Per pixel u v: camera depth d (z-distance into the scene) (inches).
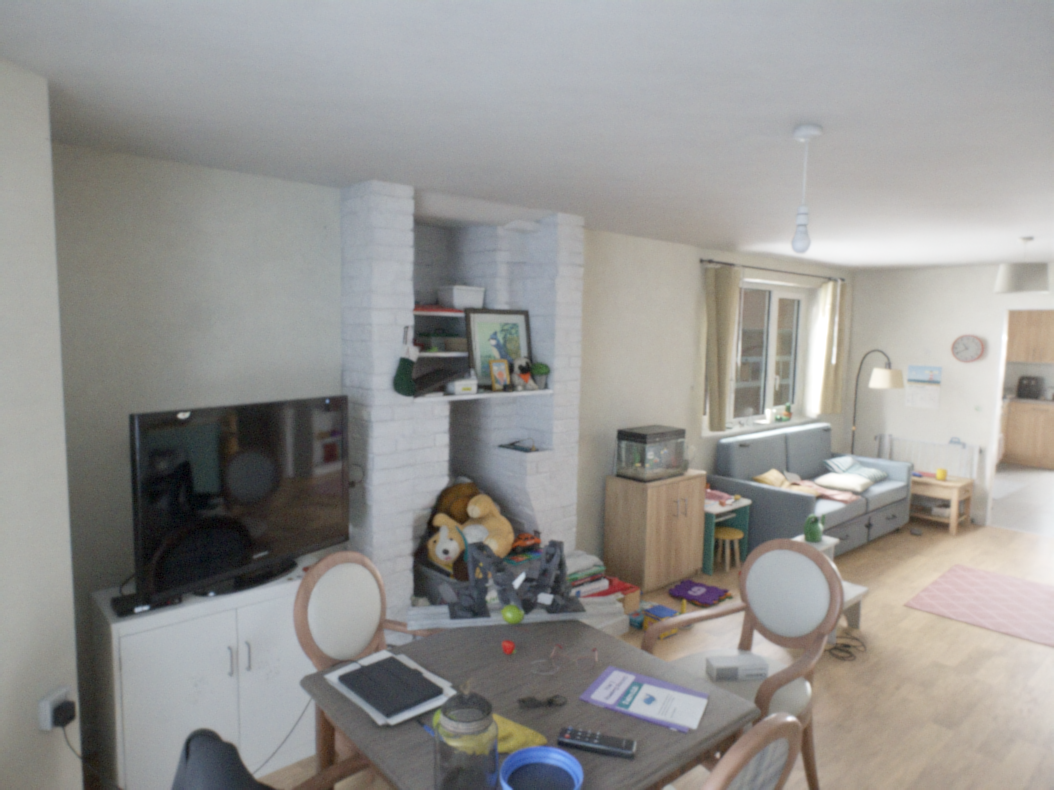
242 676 101.05
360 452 129.23
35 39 63.03
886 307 272.01
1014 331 375.91
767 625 105.52
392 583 130.75
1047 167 103.46
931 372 261.04
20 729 71.89
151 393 110.73
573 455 161.42
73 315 102.74
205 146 100.14
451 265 166.08
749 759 54.14
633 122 84.85
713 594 176.85
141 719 92.30
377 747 64.02
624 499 179.77
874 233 173.83
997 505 281.24
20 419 70.94
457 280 163.99
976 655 148.44
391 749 63.76
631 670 79.41
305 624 88.90
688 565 189.01
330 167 112.02
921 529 237.03
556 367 154.78
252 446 101.16
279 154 104.06
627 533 179.62
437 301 160.19
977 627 162.76
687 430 211.73
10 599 70.17
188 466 93.05
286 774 105.05
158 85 74.69
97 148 102.44
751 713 71.52
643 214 151.75
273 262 122.03
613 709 70.89
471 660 81.10
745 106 78.09
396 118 84.98
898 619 166.52
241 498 100.23
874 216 148.93
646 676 77.69
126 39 62.66
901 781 106.04
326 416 112.39
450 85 73.04
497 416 161.03
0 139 67.60
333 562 95.12
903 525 249.07
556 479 158.14
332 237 129.02
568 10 55.38
